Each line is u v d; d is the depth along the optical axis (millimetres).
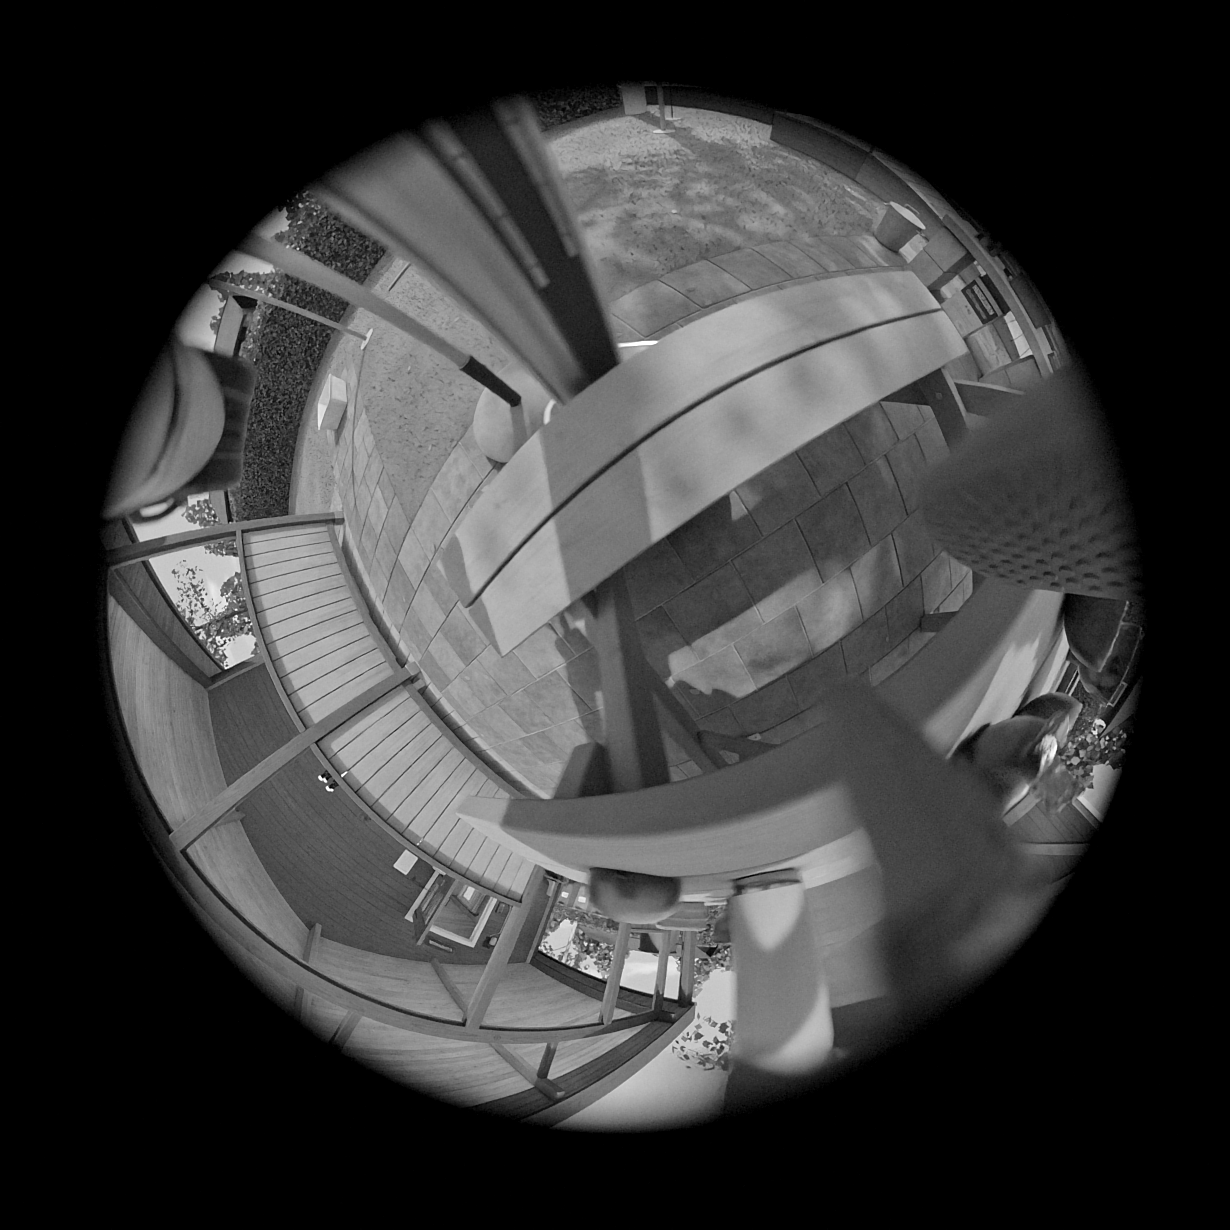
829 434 477
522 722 1207
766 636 766
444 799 944
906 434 346
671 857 99
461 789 1085
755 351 187
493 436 642
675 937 1028
